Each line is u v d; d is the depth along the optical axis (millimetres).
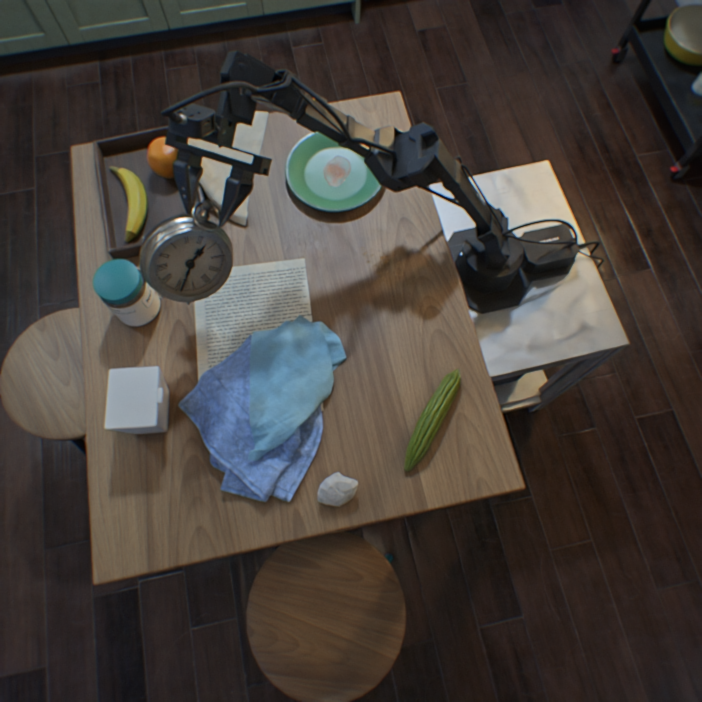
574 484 1670
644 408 1751
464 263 1187
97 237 1092
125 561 887
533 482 1672
